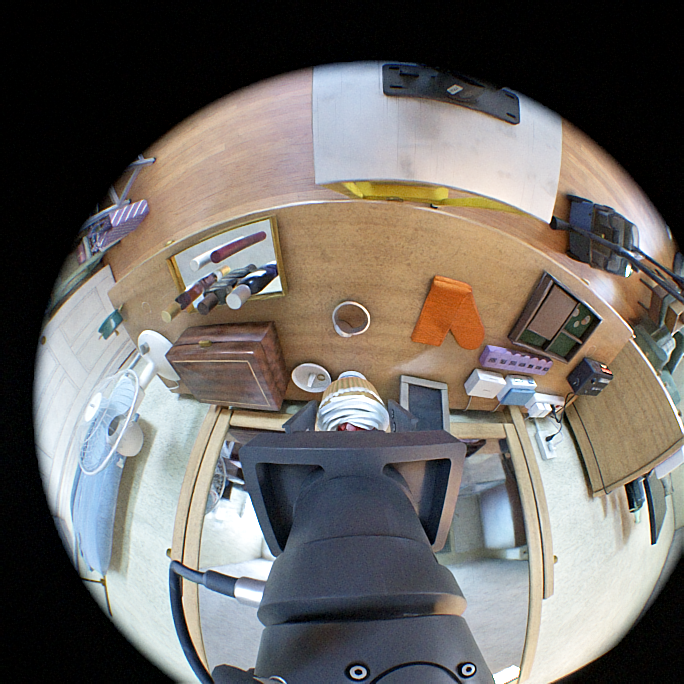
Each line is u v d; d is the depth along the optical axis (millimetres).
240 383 346
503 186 126
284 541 88
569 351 354
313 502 64
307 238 222
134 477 335
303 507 65
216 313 307
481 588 272
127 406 196
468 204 328
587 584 223
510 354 372
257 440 77
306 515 58
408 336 381
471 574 295
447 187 163
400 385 460
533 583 250
